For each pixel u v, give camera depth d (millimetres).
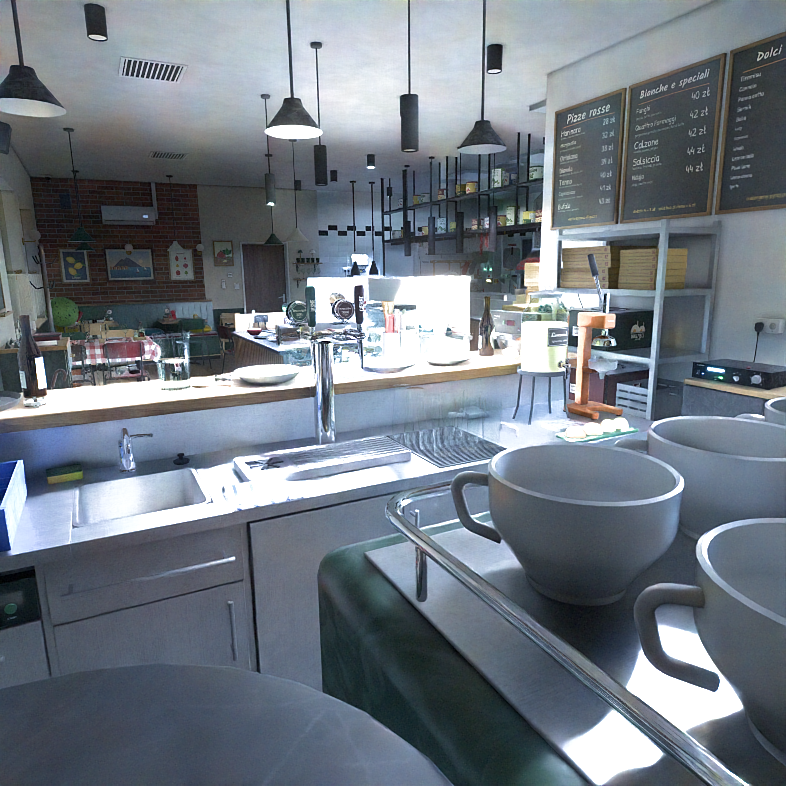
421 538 284
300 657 1673
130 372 6271
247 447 2054
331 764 121
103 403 1778
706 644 198
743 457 310
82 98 5083
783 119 3135
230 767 119
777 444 370
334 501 1630
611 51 4085
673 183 3754
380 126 6252
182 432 1957
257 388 1967
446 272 12679
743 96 3308
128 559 1418
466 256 12830
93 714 135
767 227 3279
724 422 390
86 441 1830
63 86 4751
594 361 2417
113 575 1409
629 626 270
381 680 275
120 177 9273
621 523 254
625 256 3613
